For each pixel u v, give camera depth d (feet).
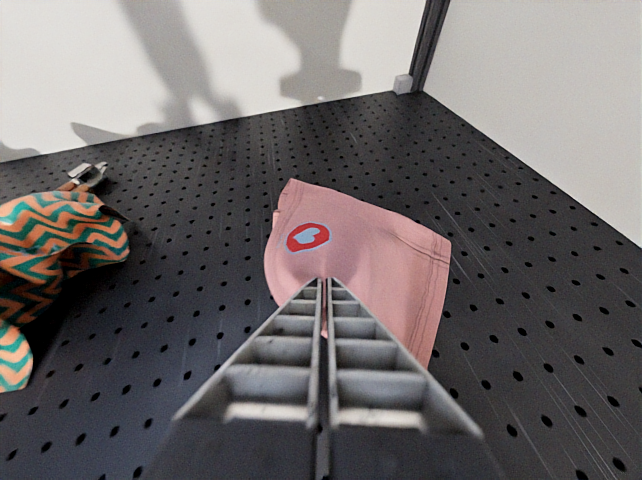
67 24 0.930
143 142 1.310
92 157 1.254
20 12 0.876
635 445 0.388
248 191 0.933
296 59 1.207
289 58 1.196
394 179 0.896
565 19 0.671
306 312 0.331
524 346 0.499
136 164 1.158
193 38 1.051
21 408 0.511
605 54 0.605
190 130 1.351
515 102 0.870
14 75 1.025
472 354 0.499
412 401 0.204
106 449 0.452
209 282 0.677
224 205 0.891
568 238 0.658
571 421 0.415
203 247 0.765
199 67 1.149
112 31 0.976
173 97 1.237
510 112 0.898
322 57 1.223
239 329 0.581
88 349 0.583
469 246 0.672
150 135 1.361
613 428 0.404
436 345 0.517
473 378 0.471
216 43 1.084
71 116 1.209
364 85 1.394
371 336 0.286
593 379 0.451
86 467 0.437
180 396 0.499
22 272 0.531
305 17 1.071
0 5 0.851
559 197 0.760
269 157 1.081
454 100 1.173
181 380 0.519
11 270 0.520
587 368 0.463
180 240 0.795
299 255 0.407
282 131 1.234
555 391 0.445
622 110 0.597
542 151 0.813
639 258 0.600
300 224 0.490
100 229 0.746
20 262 0.512
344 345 0.240
